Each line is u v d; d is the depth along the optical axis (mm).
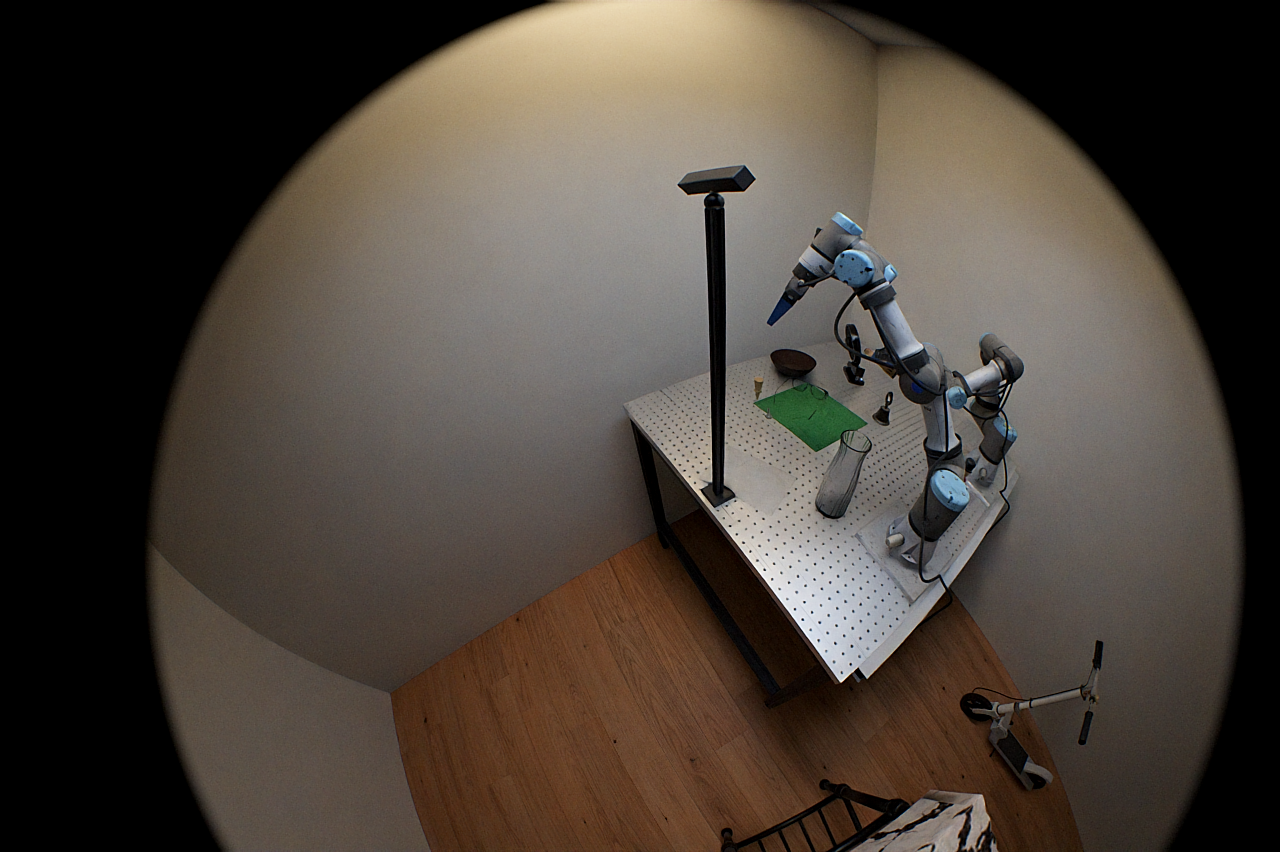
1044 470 705
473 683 1345
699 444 847
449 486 854
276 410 239
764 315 1027
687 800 1088
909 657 1306
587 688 1342
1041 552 833
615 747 1209
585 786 1119
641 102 231
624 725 1257
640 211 539
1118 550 429
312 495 473
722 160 459
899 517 625
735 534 699
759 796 1079
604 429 1087
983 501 711
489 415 787
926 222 556
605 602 1550
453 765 1116
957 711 1130
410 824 837
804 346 1253
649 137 342
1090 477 499
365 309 314
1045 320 407
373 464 605
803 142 419
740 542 685
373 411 512
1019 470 825
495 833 963
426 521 872
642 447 1096
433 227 289
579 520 1354
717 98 252
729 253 757
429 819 934
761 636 1427
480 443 831
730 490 742
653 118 288
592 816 1050
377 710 1096
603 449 1153
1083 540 601
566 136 263
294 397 276
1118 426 302
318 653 746
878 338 1161
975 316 671
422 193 195
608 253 609
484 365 666
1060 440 583
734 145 416
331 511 560
